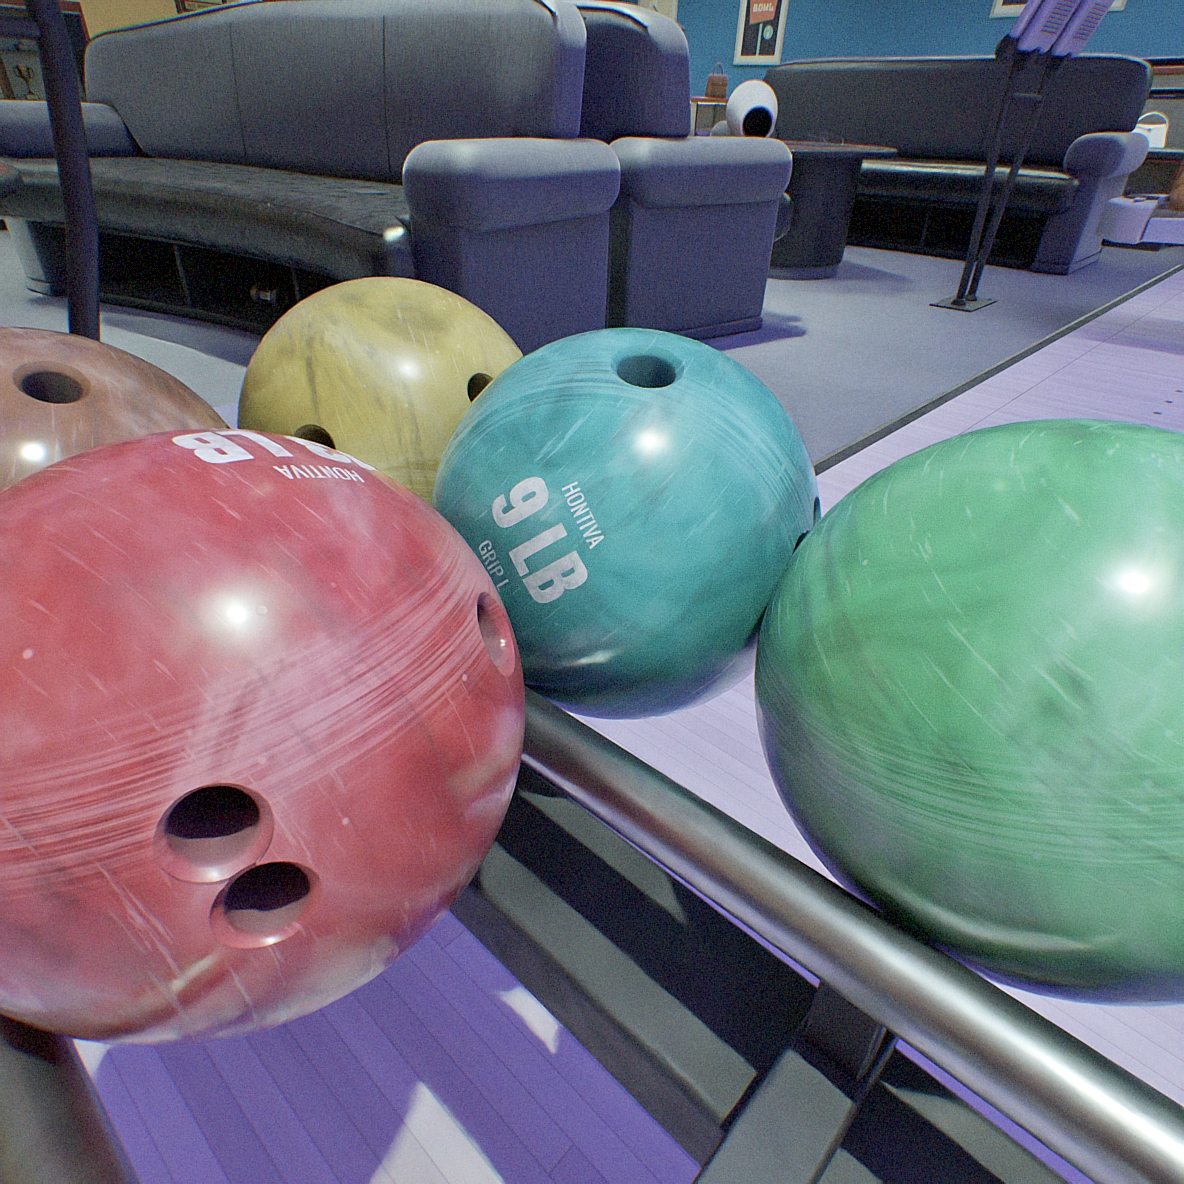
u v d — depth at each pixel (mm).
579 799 336
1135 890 214
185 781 194
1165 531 221
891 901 266
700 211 2394
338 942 225
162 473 228
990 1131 308
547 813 434
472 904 401
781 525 355
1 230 3985
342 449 461
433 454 470
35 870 191
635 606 338
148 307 2717
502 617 291
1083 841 215
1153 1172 210
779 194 2526
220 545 214
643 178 2194
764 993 351
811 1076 290
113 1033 221
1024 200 3737
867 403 2131
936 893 246
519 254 1923
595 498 331
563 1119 609
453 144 1695
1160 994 238
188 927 201
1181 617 210
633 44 2131
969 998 243
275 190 2135
